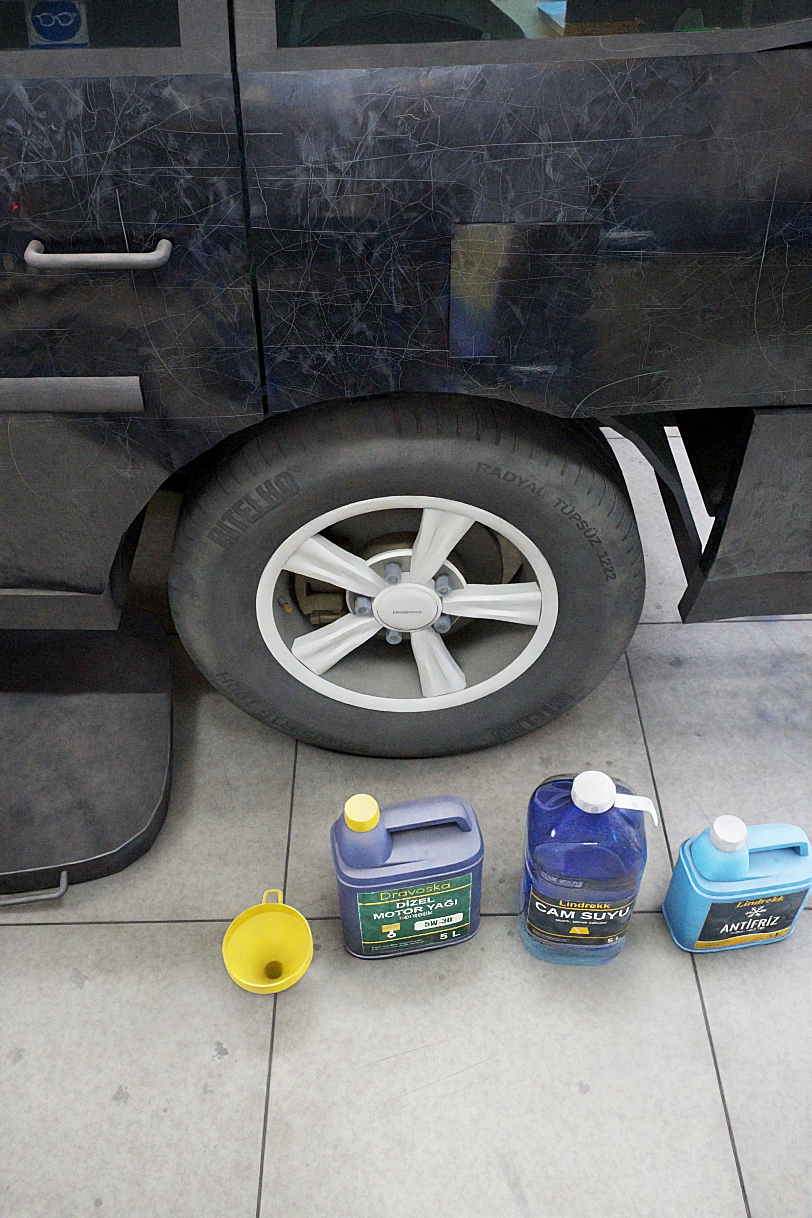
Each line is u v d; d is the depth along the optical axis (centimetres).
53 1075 137.8
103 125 97.9
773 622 194.5
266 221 102.8
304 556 142.1
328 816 165.9
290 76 96.0
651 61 96.1
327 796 168.7
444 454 126.4
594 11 245.2
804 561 137.0
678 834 162.1
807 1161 128.3
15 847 162.8
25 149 98.9
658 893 154.9
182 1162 129.8
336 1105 134.3
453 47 95.0
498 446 126.9
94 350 111.3
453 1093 135.0
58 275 105.6
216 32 93.9
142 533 216.9
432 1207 125.6
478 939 150.3
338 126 98.4
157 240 103.9
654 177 101.7
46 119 97.5
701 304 109.8
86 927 153.0
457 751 170.6
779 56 96.1
